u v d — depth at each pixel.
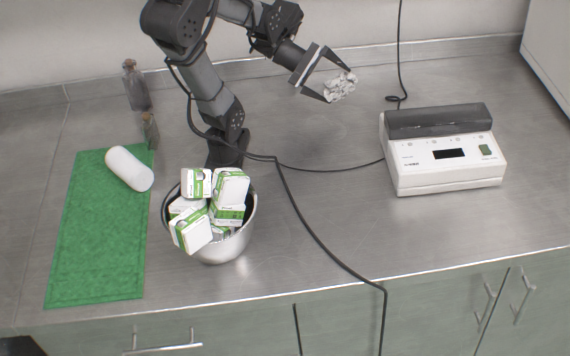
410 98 1.318
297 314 1.016
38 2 1.178
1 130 1.241
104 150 1.180
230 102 1.053
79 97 1.311
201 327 0.991
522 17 1.470
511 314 1.191
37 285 0.926
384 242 1.007
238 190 0.944
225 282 0.943
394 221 1.043
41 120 1.266
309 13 1.350
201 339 1.022
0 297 0.903
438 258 0.981
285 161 1.161
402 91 1.338
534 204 1.073
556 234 1.017
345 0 1.342
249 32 1.117
